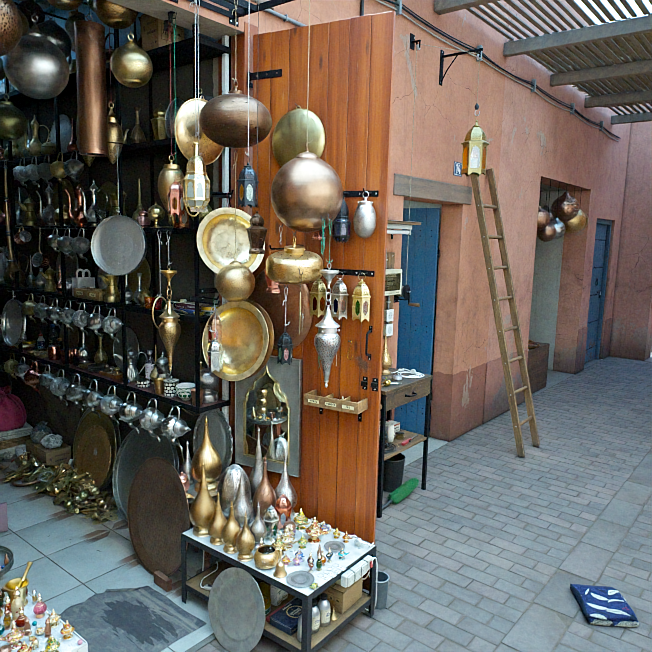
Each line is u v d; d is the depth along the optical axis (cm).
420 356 534.1
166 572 304.2
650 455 507.8
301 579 248.9
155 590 297.8
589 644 266.9
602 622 279.4
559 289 815.5
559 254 810.9
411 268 531.4
